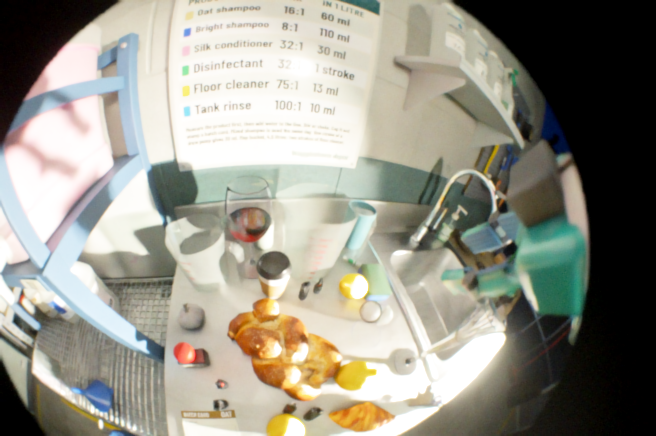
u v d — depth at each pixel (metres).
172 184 0.409
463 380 0.254
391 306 0.419
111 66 0.122
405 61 0.200
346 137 0.388
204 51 0.188
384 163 0.459
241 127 0.340
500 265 0.061
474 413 0.567
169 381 0.262
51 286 0.094
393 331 0.373
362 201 0.503
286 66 0.248
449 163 0.461
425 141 0.402
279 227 0.563
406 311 0.405
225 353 0.324
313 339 0.319
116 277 0.543
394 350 0.340
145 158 0.311
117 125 0.245
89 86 0.080
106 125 0.229
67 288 0.115
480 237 0.107
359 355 0.336
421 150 0.426
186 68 0.207
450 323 0.566
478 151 0.408
